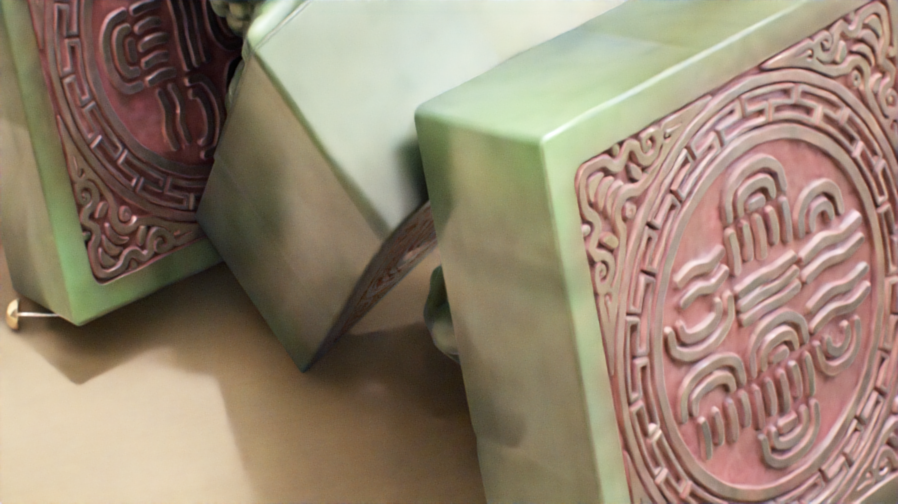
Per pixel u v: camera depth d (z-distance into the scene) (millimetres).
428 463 482
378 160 419
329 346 502
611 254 393
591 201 387
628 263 395
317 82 420
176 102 504
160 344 516
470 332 419
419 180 421
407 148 422
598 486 398
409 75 425
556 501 412
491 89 410
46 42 484
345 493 475
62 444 489
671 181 400
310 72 420
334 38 423
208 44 507
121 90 495
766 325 418
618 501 401
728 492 418
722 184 408
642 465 403
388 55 425
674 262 403
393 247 437
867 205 430
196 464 483
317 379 505
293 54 420
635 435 402
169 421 494
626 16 430
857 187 428
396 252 451
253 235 479
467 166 401
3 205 517
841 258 428
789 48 413
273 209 458
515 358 408
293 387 503
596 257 390
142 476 481
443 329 445
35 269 510
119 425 494
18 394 503
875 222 432
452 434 489
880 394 442
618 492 401
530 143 381
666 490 408
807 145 420
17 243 516
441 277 452
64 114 488
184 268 510
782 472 428
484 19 432
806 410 428
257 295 500
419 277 533
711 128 404
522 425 414
